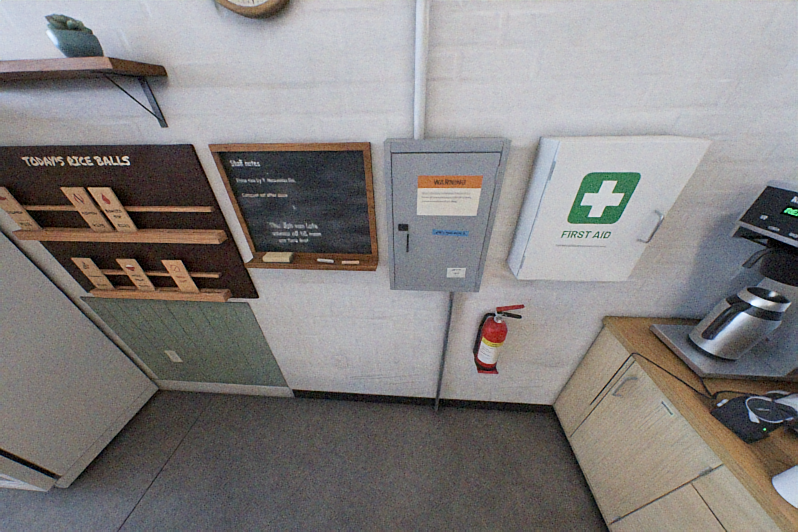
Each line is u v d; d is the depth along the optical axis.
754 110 0.687
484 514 1.231
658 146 0.636
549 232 0.788
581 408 1.305
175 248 1.077
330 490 1.318
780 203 0.678
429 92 0.715
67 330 1.307
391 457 1.438
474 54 0.662
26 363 1.171
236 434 1.554
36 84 0.774
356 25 0.646
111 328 1.448
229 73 0.723
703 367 0.860
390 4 0.620
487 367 1.205
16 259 1.134
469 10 0.616
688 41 0.620
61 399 1.291
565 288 1.067
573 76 0.673
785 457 0.672
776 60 0.628
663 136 0.704
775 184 0.689
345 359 1.457
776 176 0.773
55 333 1.264
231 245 1.047
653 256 0.954
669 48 0.629
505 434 1.529
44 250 1.154
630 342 1.004
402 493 1.303
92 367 1.413
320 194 0.901
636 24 0.610
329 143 0.794
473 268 0.928
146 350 1.549
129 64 0.637
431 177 0.754
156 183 0.915
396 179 0.765
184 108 0.783
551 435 1.520
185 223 1.002
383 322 1.265
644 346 0.986
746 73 0.646
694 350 0.920
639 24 0.609
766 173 0.770
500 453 1.446
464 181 0.753
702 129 0.719
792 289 0.813
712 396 0.781
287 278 1.145
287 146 0.808
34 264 1.208
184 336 1.441
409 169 0.745
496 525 1.198
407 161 0.733
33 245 1.141
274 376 1.614
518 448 1.466
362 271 1.093
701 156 0.642
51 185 0.949
